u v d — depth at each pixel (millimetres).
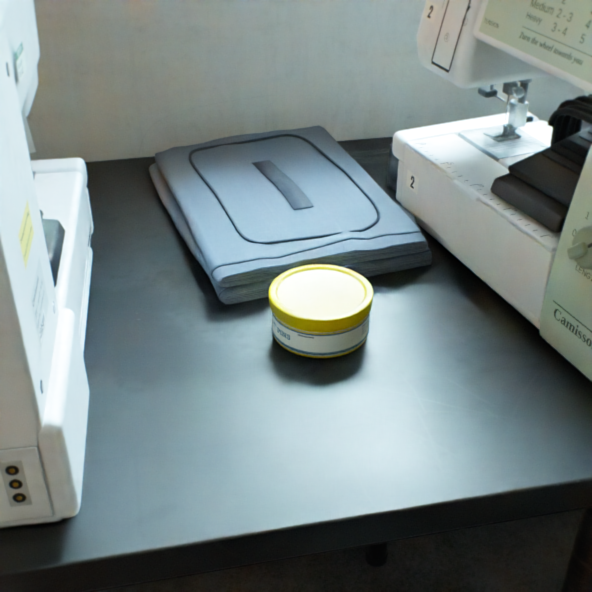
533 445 586
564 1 617
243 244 756
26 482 492
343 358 669
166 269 783
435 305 733
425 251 783
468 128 842
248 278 727
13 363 447
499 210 692
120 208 887
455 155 784
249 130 1052
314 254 746
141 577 520
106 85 985
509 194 690
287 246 752
